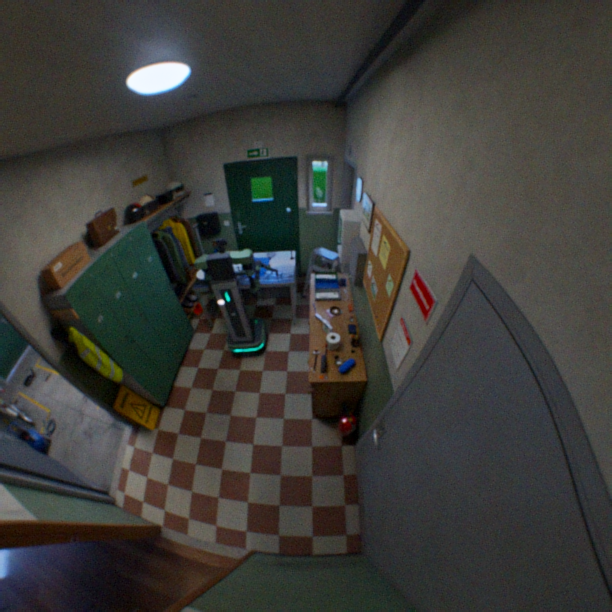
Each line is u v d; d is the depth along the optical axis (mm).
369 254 1483
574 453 142
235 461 1823
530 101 139
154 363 1961
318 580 711
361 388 1705
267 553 1182
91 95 330
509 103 184
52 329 909
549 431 207
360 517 1437
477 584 185
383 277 1190
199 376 2481
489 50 141
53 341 953
